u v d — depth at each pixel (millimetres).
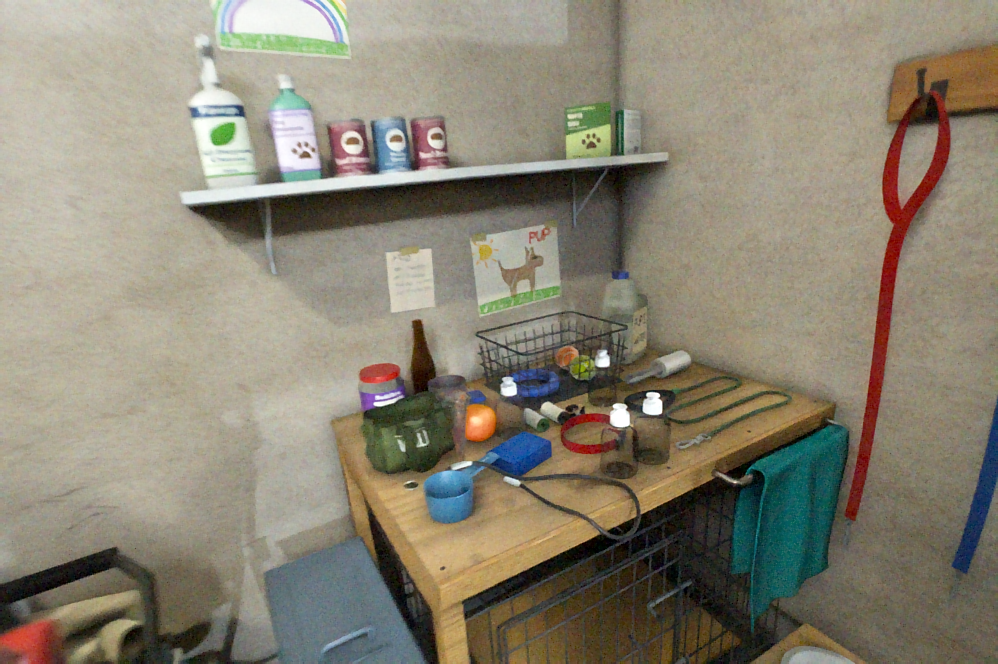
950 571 941
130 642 857
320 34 1014
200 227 1003
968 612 931
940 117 766
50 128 863
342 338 1194
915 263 880
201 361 1065
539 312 1439
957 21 768
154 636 758
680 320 1372
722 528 1402
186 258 1005
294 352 1151
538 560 746
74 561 823
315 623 918
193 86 940
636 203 1416
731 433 979
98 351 975
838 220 971
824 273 1015
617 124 1227
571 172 1373
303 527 1268
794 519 943
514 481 880
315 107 1044
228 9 934
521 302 1401
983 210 790
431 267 1252
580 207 1376
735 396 1132
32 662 333
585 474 895
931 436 918
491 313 1365
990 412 838
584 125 1217
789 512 940
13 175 857
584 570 1581
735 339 1233
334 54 1034
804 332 1078
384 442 918
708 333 1300
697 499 1461
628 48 1316
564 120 1323
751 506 927
